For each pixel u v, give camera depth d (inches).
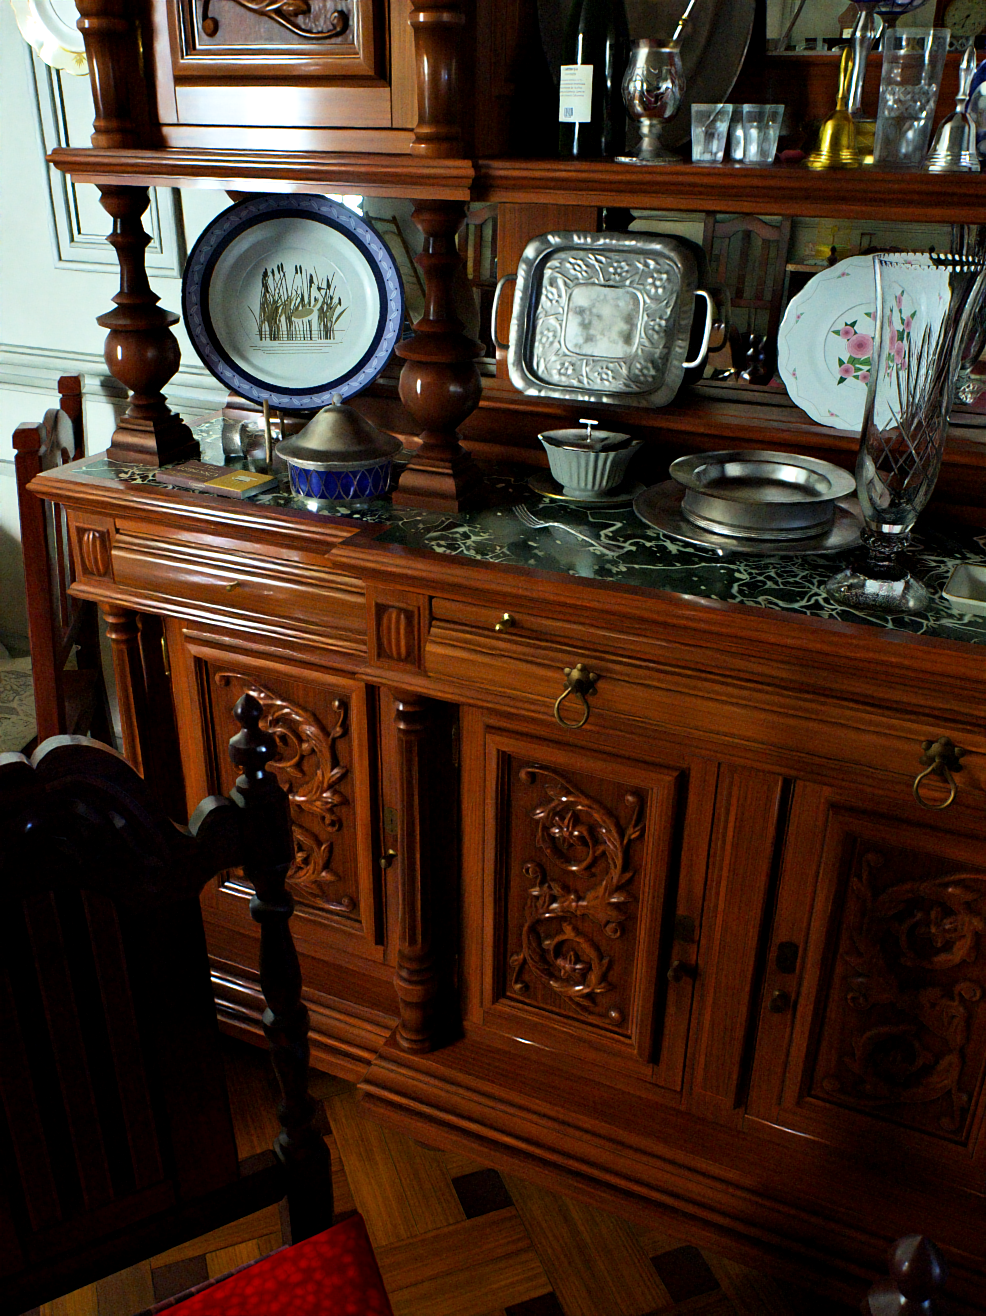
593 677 52.70
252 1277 42.58
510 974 67.26
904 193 46.21
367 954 75.28
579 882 62.42
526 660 54.34
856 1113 60.41
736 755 51.97
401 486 61.16
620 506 61.52
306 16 56.18
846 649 46.76
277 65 57.06
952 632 47.09
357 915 74.12
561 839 61.40
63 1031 38.70
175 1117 42.18
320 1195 46.44
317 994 74.59
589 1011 65.76
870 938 55.94
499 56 55.07
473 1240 67.90
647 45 50.87
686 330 64.78
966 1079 57.13
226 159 57.37
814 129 54.39
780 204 48.88
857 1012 58.24
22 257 88.45
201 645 69.73
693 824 58.01
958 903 53.18
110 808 37.43
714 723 51.13
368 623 58.07
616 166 50.54
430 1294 64.79
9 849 36.18
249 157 56.83
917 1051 57.24
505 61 56.38
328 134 58.17
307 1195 46.06
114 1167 41.22
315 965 76.86
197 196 79.99
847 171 46.93
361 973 76.20
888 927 55.59
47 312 89.54
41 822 36.27
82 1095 39.75
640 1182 64.61
